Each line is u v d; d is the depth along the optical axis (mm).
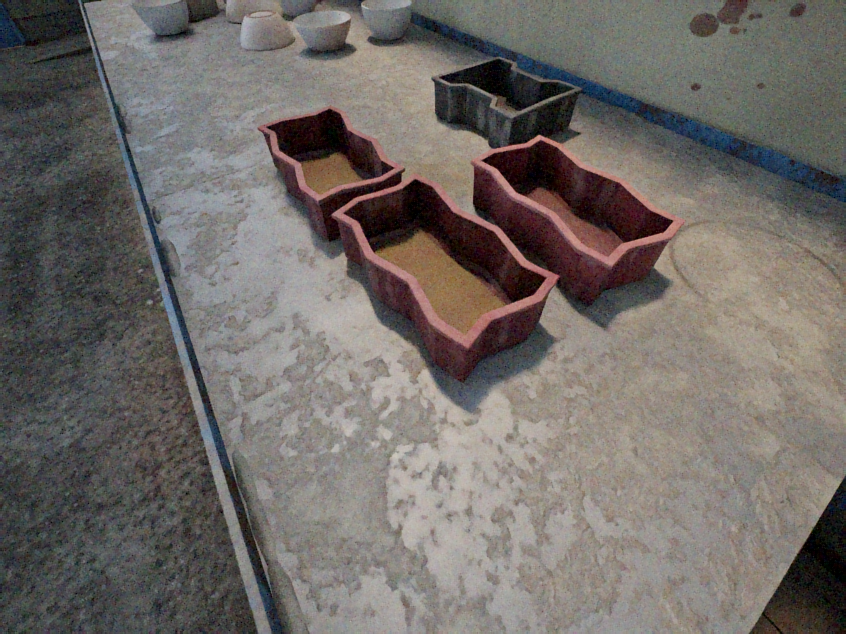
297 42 1073
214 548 997
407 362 383
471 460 320
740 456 319
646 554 275
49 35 3923
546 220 438
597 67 816
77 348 1419
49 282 1648
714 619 251
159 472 1124
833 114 557
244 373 377
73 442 1187
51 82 3190
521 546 279
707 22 631
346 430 338
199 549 996
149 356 1391
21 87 3127
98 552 995
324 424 342
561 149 523
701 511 292
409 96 815
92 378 1335
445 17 1129
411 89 840
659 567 270
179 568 970
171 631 890
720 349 388
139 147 684
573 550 277
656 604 256
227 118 758
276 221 537
